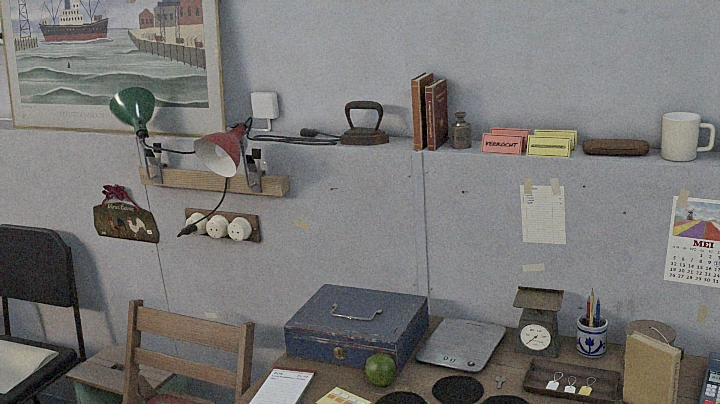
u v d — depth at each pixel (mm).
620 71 1672
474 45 1799
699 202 1582
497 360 1733
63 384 2856
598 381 1612
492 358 1743
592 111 1731
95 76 2275
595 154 1691
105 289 2543
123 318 2556
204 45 2070
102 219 2414
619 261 1707
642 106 1678
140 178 2216
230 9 2066
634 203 1644
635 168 1616
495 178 1769
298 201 2049
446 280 1930
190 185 2138
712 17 1552
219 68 2064
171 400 2164
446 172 1820
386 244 1972
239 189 2064
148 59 2169
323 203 2014
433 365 1735
